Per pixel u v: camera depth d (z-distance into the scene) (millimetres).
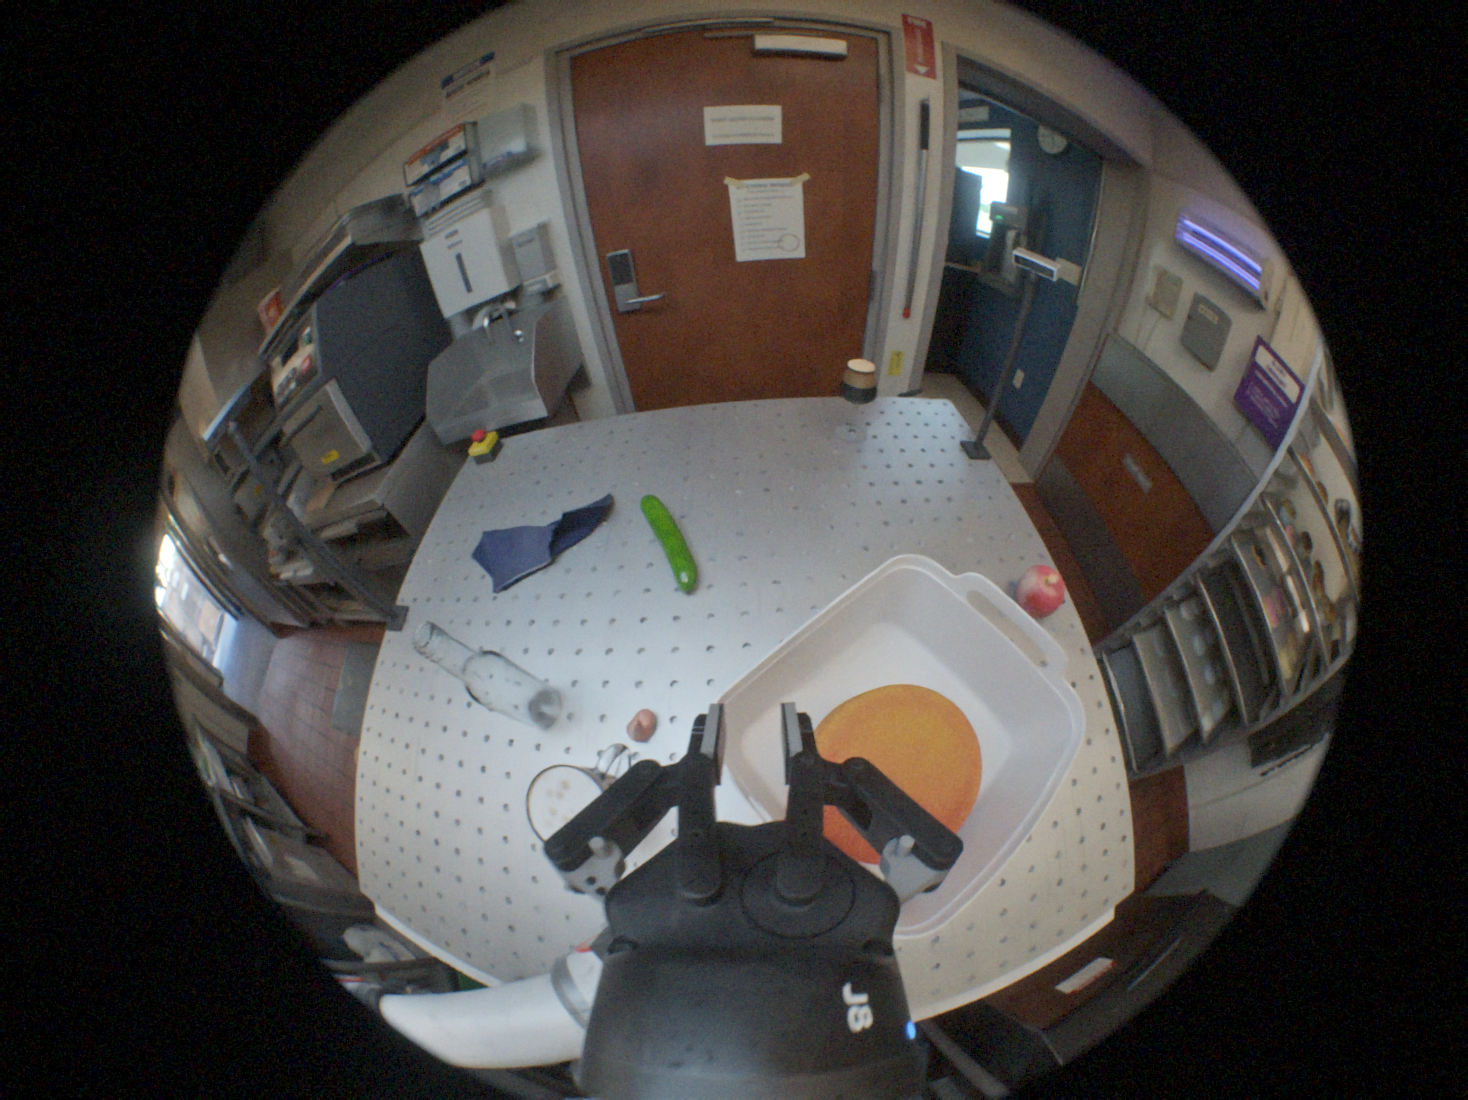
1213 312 359
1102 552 1276
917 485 693
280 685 970
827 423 821
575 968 120
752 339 1187
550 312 839
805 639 357
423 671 474
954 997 167
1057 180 796
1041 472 1690
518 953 210
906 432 799
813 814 96
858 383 663
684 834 88
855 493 683
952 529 624
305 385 366
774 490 694
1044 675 303
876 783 112
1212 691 421
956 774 303
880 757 317
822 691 429
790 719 155
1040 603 461
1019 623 313
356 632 1338
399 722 408
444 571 609
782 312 1109
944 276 1942
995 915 244
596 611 552
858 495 680
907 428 809
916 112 466
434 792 348
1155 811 651
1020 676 332
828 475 714
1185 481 731
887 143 593
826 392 1383
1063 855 271
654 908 65
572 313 984
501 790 373
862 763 121
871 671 441
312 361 344
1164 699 573
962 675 413
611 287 966
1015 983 274
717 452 769
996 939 217
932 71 306
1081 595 1366
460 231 557
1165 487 855
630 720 450
